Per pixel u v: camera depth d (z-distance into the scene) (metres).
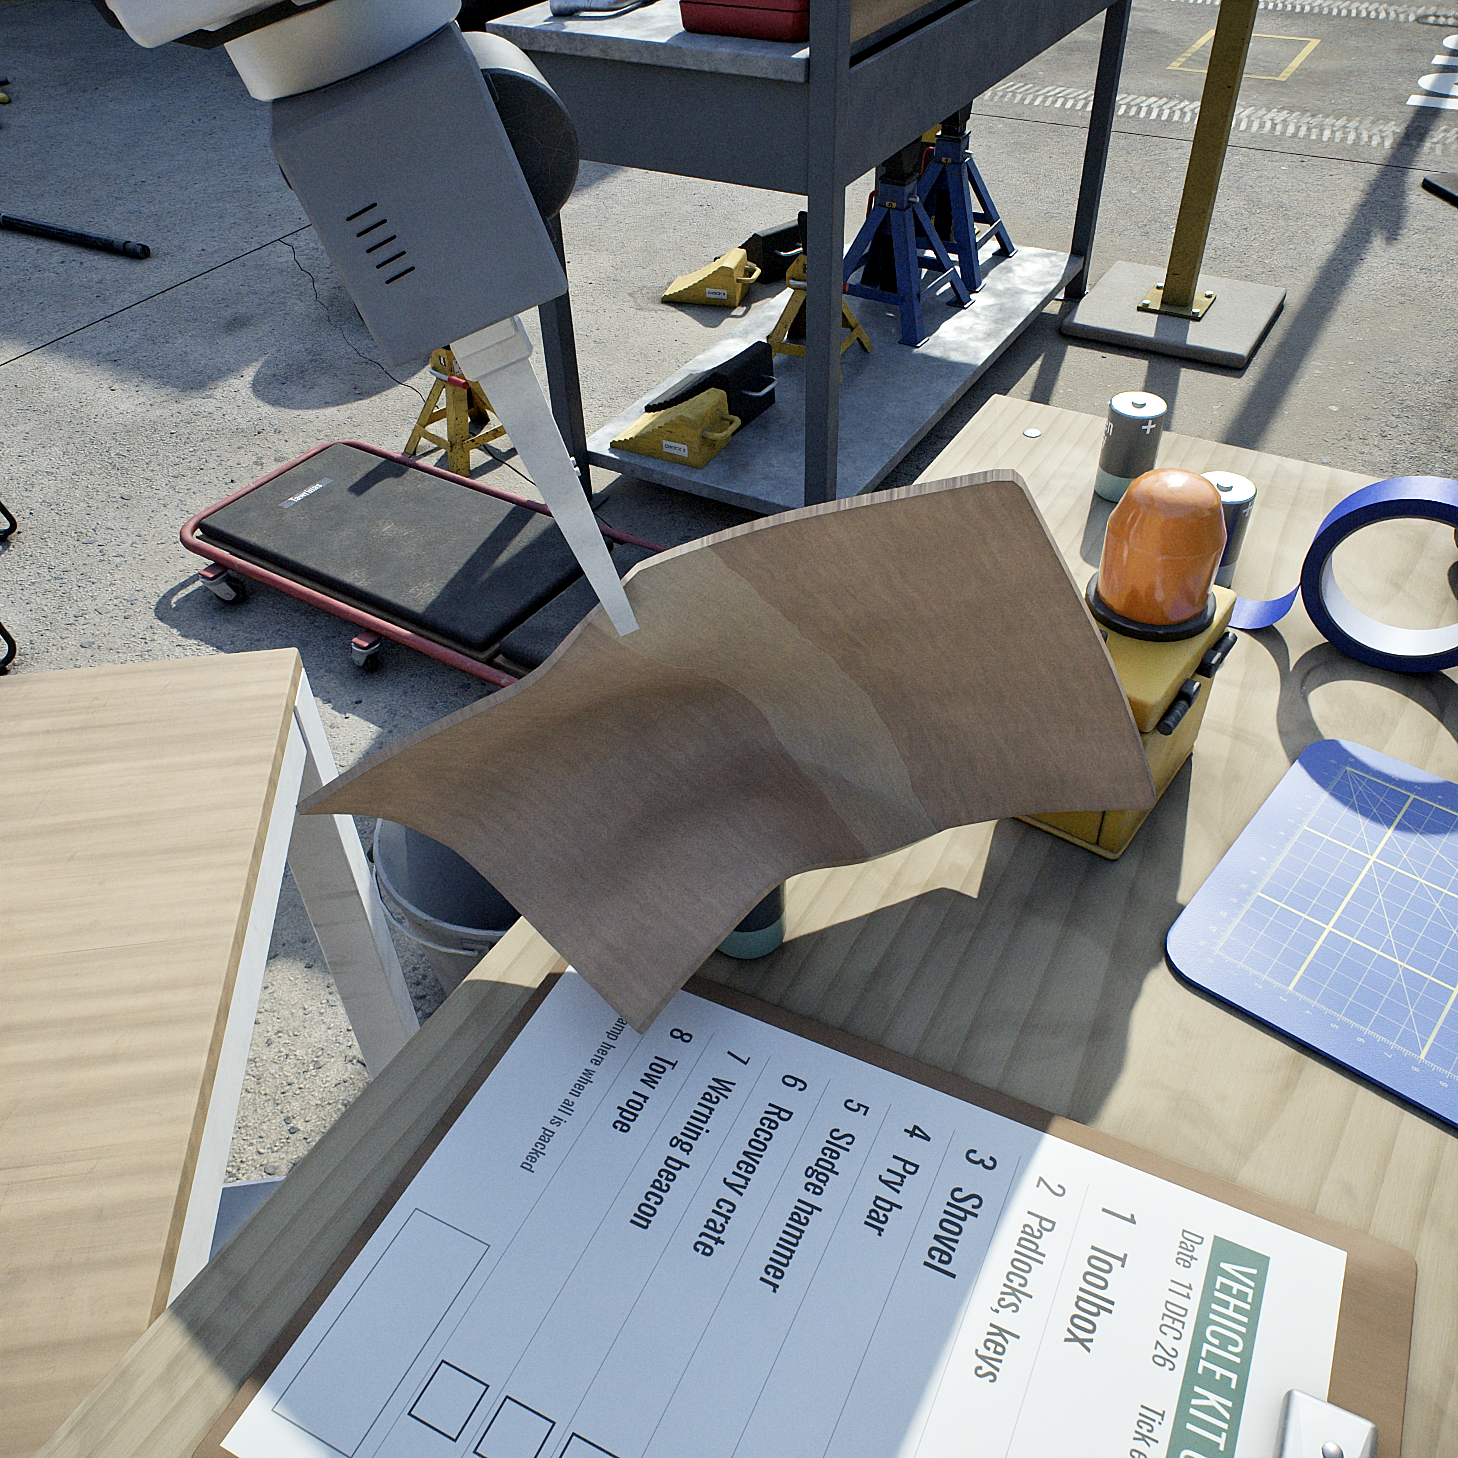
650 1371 0.394
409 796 0.488
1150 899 0.537
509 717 0.448
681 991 0.504
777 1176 0.442
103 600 2.146
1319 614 0.647
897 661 0.474
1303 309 2.865
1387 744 0.604
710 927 0.462
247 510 2.157
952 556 0.398
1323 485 0.783
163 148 4.089
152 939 0.615
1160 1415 0.379
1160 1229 0.423
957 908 0.537
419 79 0.264
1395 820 0.562
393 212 0.278
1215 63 2.488
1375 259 3.068
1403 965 0.503
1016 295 2.721
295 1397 0.392
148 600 2.142
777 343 2.442
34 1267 0.492
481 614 1.904
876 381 2.436
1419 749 0.601
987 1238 0.423
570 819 0.520
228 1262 0.430
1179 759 0.583
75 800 0.692
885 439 2.262
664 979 0.458
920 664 0.474
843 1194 0.436
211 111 4.398
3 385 2.795
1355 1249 0.416
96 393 2.749
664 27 1.743
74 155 4.064
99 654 2.031
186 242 3.432
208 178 3.841
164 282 3.220
